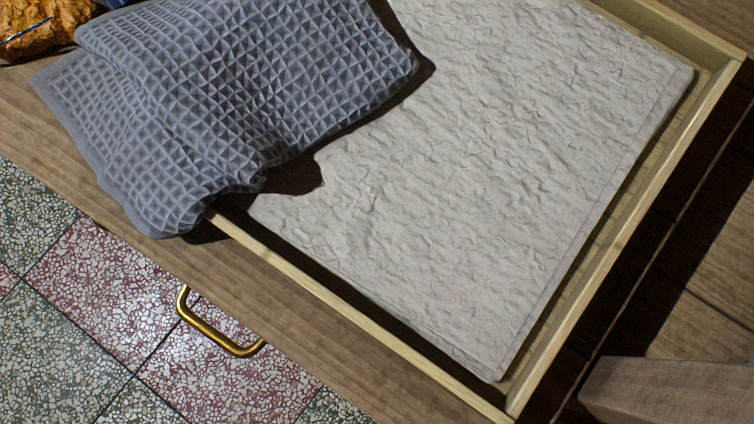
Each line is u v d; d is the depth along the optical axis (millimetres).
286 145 440
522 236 446
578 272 451
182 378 1282
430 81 468
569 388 443
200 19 430
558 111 463
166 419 1267
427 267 442
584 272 449
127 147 435
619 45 473
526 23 476
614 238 430
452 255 444
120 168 436
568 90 466
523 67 469
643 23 477
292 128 446
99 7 499
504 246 444
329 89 445
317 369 446
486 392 436
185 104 415
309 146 450
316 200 451
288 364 1286
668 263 520
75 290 1316
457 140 459
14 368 1287
